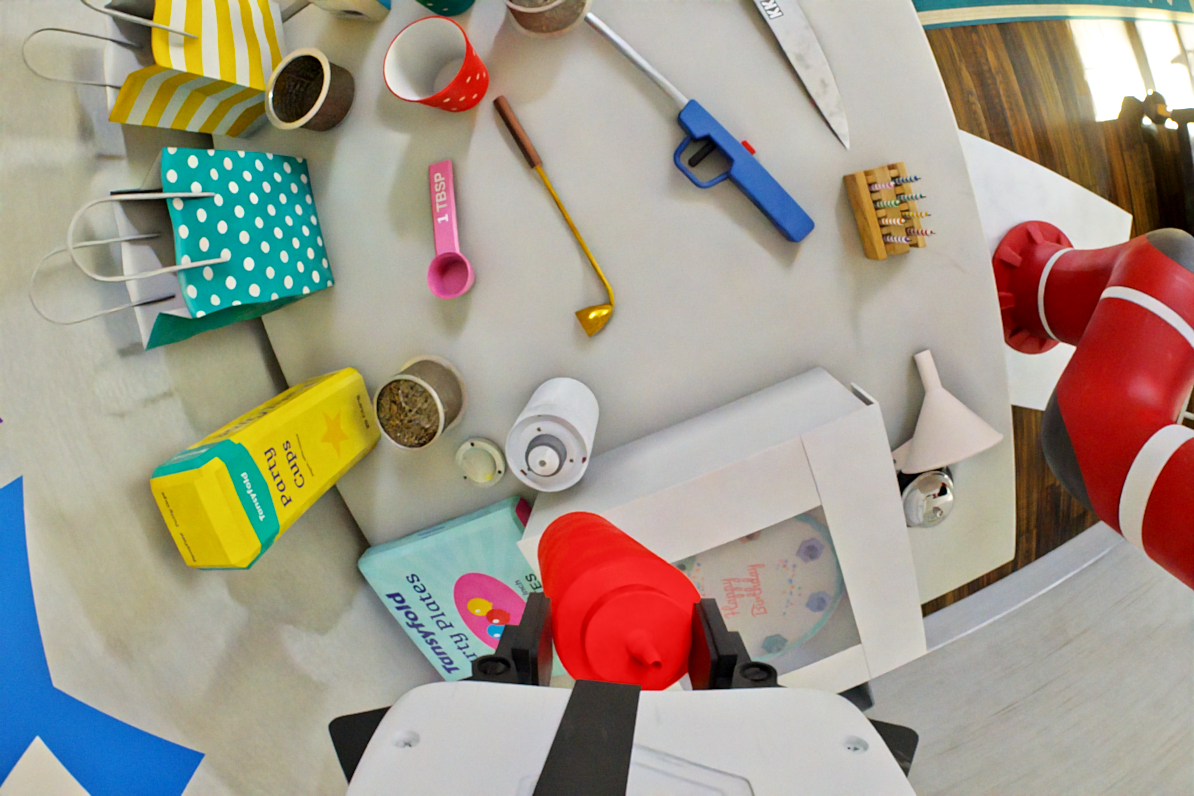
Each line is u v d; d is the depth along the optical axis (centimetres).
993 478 54.2
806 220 43.3
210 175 27.2
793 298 47.4
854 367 49.5
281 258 35.9
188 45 23.1
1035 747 92.0
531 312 46.7
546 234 44.8
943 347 49.4
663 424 50.2
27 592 5.3
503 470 50.0
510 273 45.6
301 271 38.8
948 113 42.6
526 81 40.7
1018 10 99.6
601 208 44.4
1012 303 65.8
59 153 18.8
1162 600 105.7
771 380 49.5
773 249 46.1
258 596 35.9
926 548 56.3
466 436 49.7
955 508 55.0
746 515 38.9
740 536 39.4
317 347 46.4
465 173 42.8
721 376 49.2
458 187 43.1
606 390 49.1
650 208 44.6
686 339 48.1
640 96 41.7
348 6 32.6
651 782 7.1
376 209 43.0
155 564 25.5
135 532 24.5
